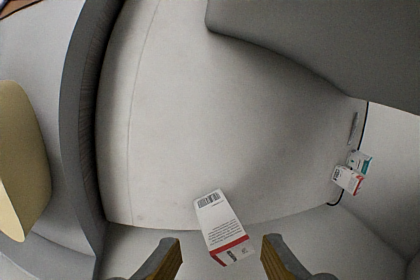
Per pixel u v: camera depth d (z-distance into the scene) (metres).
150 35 0.104
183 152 0.144
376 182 0.215
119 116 0.120
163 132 0.134
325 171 0.224
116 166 0.132
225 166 0.160
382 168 0.202
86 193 0.112
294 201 0.219
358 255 0.123
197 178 0.156
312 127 0.178
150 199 0.151
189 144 0.143
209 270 0.149
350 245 0.159
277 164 0.179
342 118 0.198
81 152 0.103
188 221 0.173
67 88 0.067
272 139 0.165
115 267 0.115
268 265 0.066
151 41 0.107
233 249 0.097
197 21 0.109
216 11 0.080
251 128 0.154
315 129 0.182
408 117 0.116
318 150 0.197
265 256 0.076
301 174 0.201
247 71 0.135
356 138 0.241
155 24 0.102
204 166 0.154
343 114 0.196
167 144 0.138
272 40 0.102
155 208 0.156
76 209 0.086
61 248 0.083
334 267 0.122
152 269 0.054
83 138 0.106
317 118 0.177
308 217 0.277
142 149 0.134
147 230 0.197
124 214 0.149
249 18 0.075
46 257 0.058
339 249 0.159
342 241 0.178
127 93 0.116
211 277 0.138
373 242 0.135
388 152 0.187
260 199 0.191
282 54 0.128
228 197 0.174
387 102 0.089
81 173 0.103
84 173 0.110
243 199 0.182
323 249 0.172
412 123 0.103
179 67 0.120
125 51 0.103
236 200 0.179
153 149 0.136
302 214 0.289
